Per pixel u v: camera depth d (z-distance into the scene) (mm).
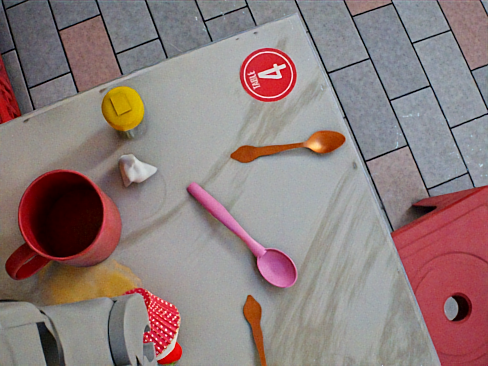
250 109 767
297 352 727
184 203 750
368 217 750
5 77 1503
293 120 765
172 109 766
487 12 1578
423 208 1502
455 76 1551
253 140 761
